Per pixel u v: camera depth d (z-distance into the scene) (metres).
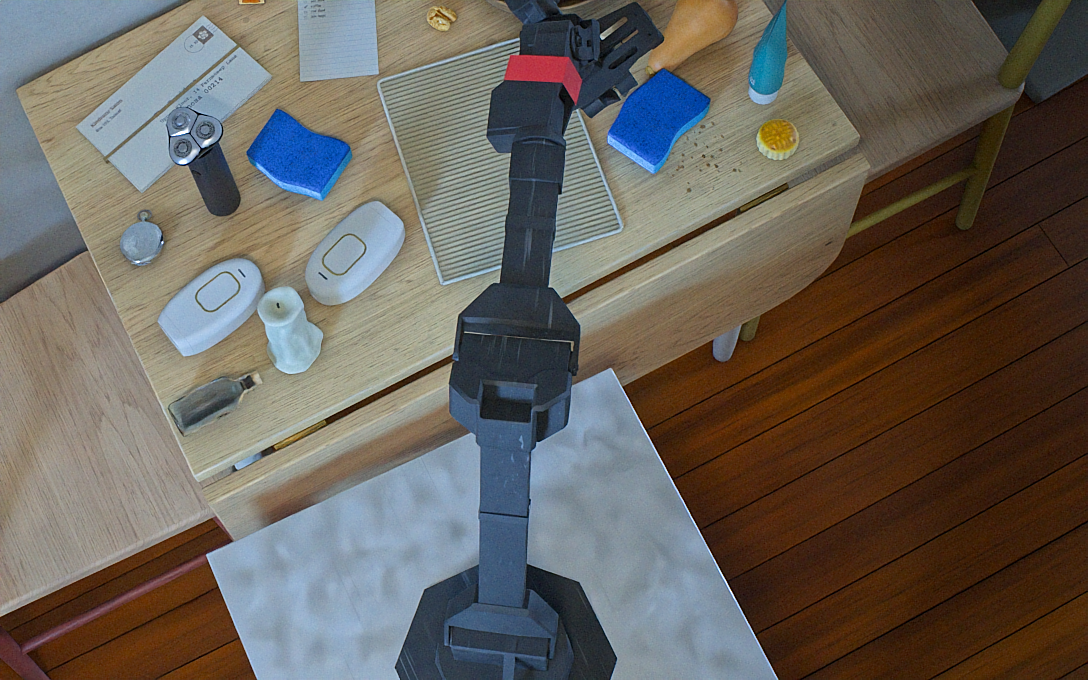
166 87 1.936
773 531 2.333
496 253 1.778
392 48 1.903
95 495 2.077
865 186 2.502
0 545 2.077
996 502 2.283
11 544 2.074
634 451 1.706
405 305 1.779
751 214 1.768
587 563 1.672
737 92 1.797
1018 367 2.349
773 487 2.358
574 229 1.770
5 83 1.989
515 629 1.494
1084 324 2.352
